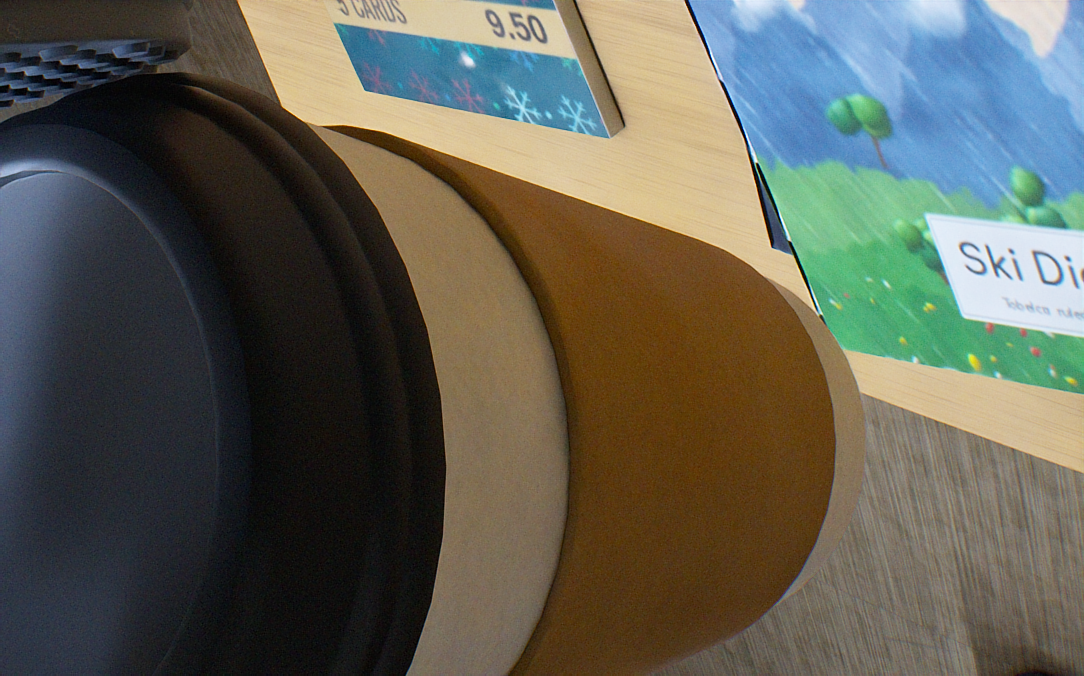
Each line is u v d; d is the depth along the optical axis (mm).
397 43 742
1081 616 1967
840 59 483
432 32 717
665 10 614
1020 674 2089
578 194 717
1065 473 1859
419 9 715
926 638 2242
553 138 709
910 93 469
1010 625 2084
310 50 820
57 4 145
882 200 500
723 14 509
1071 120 429
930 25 450
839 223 519
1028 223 459
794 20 488
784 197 533
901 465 2081
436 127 773
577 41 653
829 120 499
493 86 705
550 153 717
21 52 145
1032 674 2082
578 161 705
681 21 611
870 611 2309
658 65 634
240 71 2837
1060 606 1988
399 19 730
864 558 2251
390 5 730
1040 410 575
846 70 483
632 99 656
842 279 532
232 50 2818
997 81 442
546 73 672
